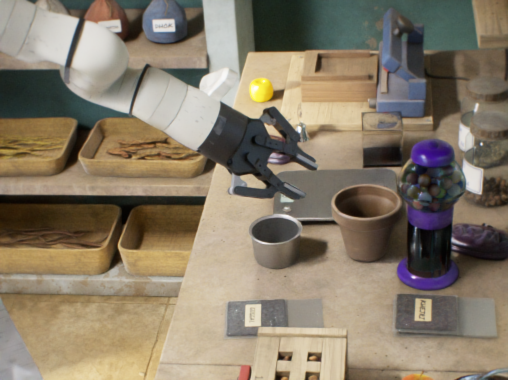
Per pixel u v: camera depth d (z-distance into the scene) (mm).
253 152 1414
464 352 1525
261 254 1718
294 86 2254
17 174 2952
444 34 2877
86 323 3039
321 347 1420
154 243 3241
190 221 3263
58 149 3064
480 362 1504
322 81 2164
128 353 2914
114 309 3086
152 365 2865
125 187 2888
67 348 2949
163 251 3038
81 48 1282
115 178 2919
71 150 3051
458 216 1825
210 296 1676
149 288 3108
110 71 1295
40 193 2932
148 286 3104
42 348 2956
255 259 1750
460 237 1734
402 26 2125
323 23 2898
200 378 1513
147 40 2740
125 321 3035
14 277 3149
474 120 1791
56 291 3155
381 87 2124
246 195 1410
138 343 2948
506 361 1503
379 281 1681
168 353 1564
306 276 1705
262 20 2914
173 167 2868
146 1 2921
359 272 1705
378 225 1660
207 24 2607
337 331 1436
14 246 3247
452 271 1672
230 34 2615
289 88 2248
